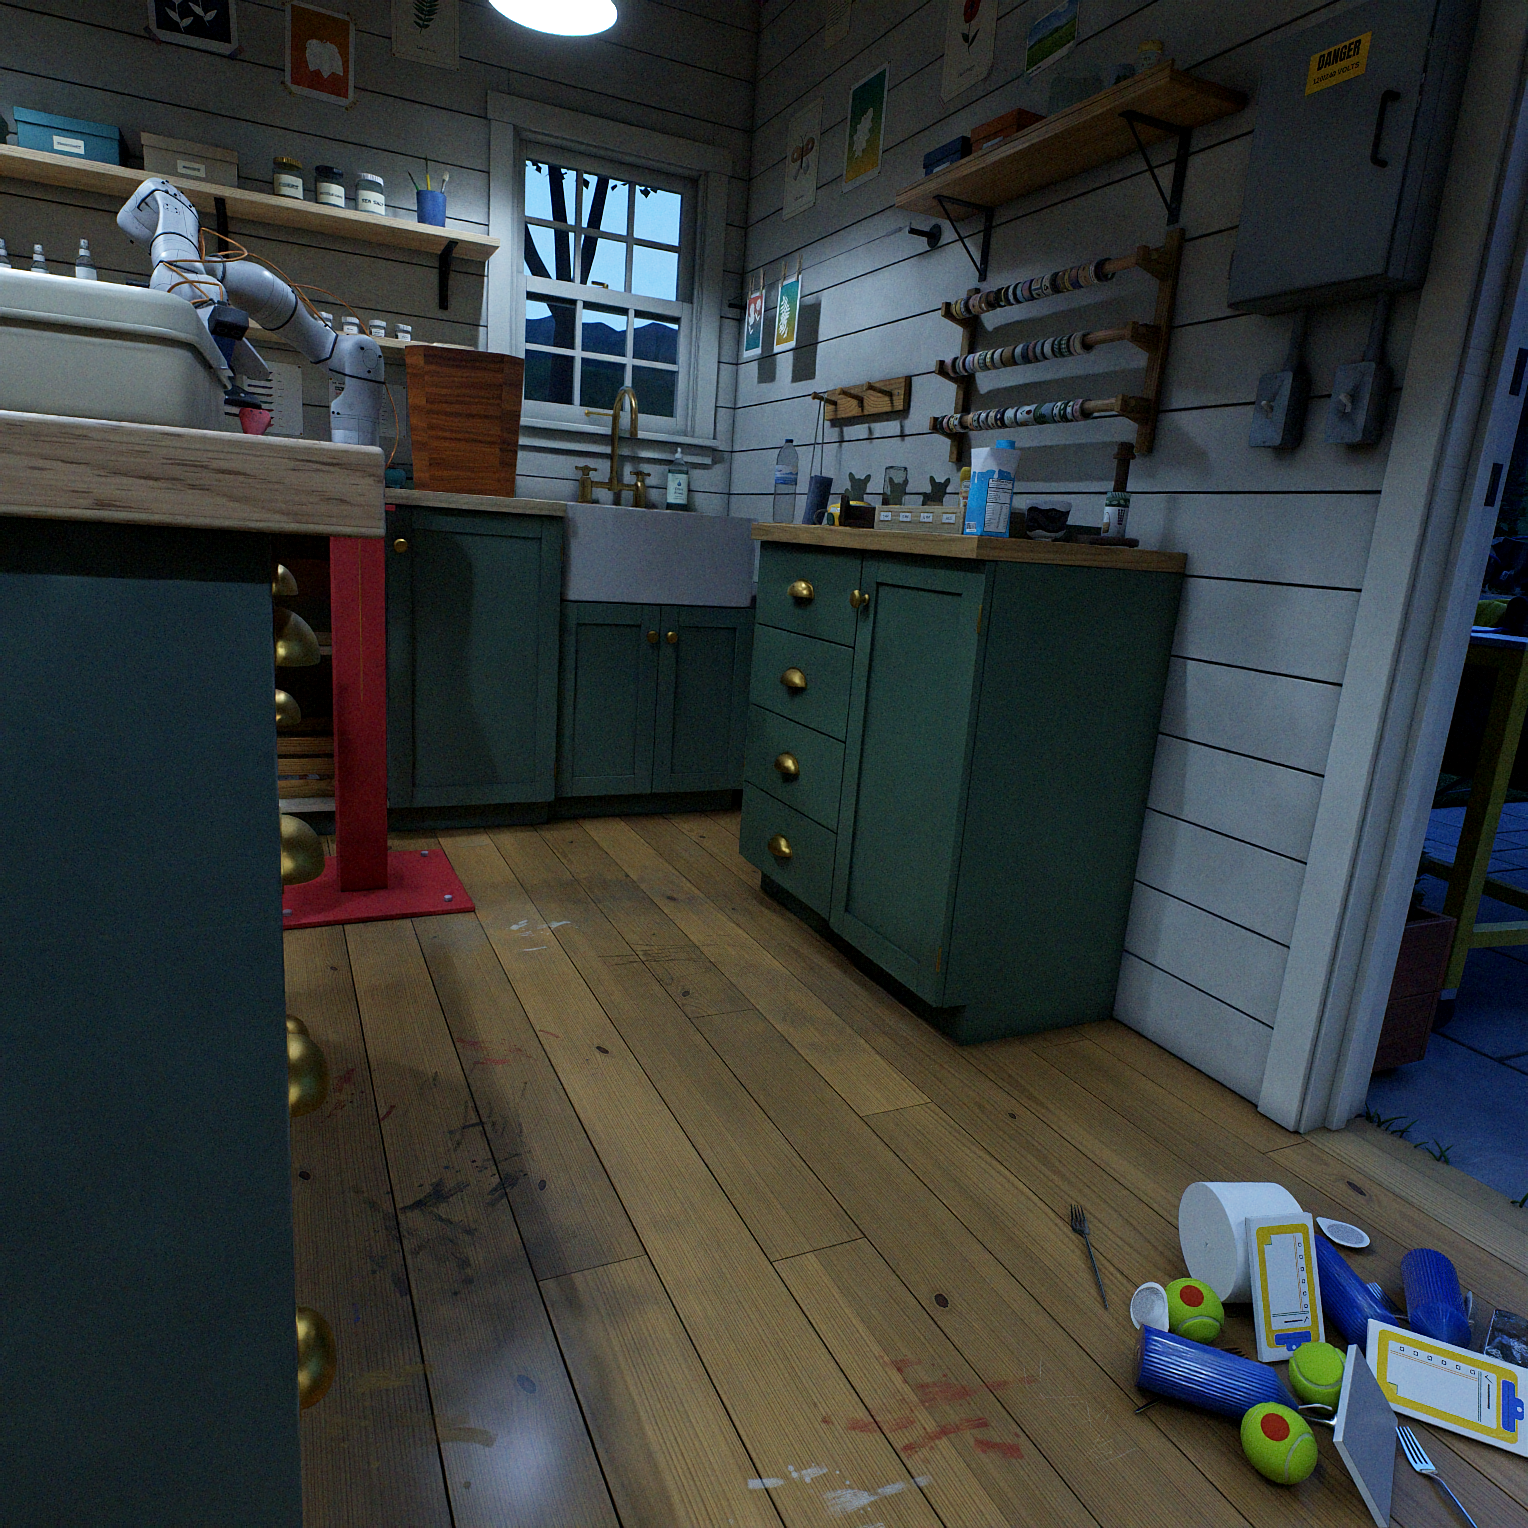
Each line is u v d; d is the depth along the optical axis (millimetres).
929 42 2402
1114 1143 1549
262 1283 458
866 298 2686
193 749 397
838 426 2836
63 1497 443
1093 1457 1006
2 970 387
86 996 401
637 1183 1371
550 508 2665
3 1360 419
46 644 369
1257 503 1647
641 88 3099
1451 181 1351
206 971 418
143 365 406
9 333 386
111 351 400
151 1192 429
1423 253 1372
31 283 384
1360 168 1375
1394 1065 1788
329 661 3088
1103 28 1913
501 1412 1006
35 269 2463
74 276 2628
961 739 1674
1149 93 1614
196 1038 422
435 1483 928
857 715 1968
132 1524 459
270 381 2864
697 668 3019
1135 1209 1395
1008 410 2067
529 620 2738
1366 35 1362
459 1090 1560
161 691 388
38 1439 433
